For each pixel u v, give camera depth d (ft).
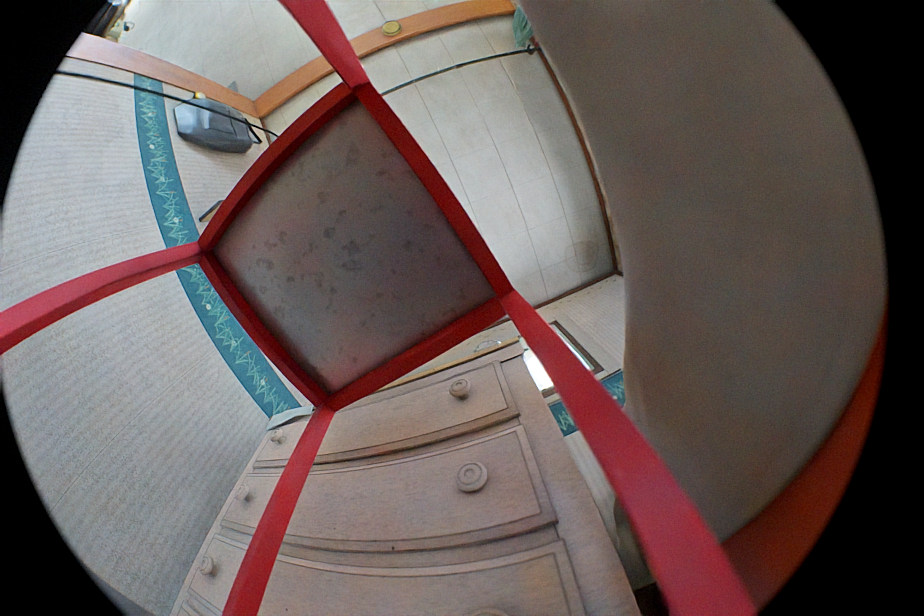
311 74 3.918
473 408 1.524
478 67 4.196
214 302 2.409
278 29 3.326
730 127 0.167
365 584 0.629
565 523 0.697
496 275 1.232
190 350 1.869
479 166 5.048
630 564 0.756
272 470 1.589
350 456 1.513
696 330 0.428
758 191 0.169
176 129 1.904
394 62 4.114
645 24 0.175
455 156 4.969
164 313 1.654
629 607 0.264
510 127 4.726
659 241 0.486
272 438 1.796
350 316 1.403
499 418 1.385
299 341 1.457
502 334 5.723
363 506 1.070
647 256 0.559
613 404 0.456
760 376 0.229
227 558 0.707
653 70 0.240
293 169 1.110
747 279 0.247
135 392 1.080
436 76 4.284
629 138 0.419
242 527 0.983
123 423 0.847
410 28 3.622
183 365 1.719
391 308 1.390
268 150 0.976
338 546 0.856
